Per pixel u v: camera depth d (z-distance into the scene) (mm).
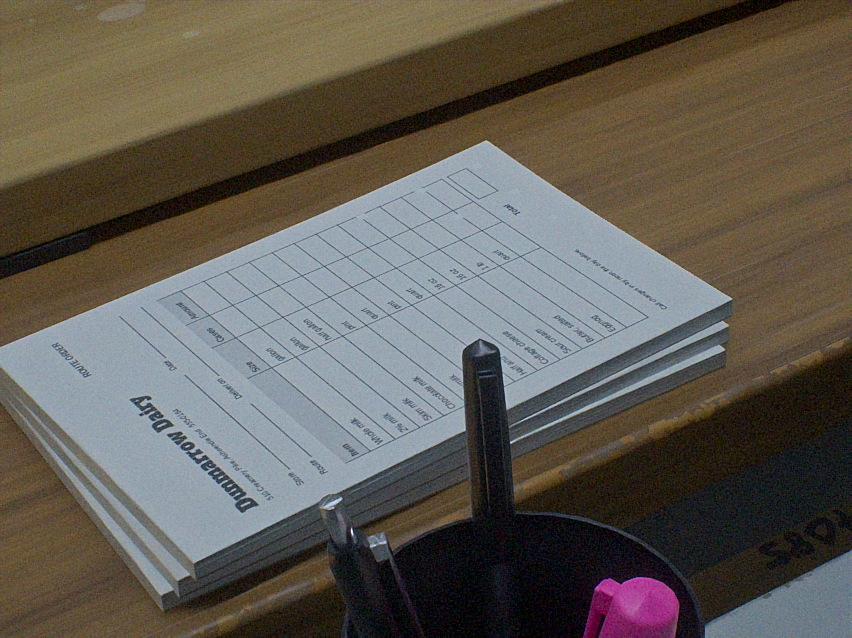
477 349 462
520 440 663
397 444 641
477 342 463
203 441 647
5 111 798
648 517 758
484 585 485
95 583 624
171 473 634
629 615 424
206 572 604
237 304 711
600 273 716
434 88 842
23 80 819
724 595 1377
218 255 777
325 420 653
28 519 651
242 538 607
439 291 712
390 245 738
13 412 693
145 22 858
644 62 892
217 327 700
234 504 620
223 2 870
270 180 822
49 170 760
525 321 694
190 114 788
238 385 671
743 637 591
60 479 668
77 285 765
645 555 480
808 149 822
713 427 689
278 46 833
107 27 856
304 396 664
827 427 725
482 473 471
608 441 670
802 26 913
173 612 612
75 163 765
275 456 639
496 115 858
